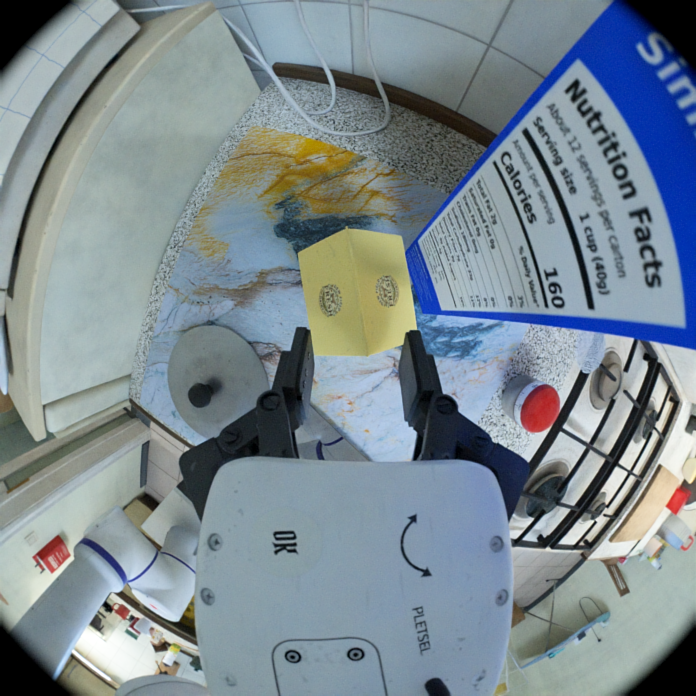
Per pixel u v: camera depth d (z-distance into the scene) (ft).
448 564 0.168
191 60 0.406
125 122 0.398
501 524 0.194
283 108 0.847
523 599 5.049
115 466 3.401
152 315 1.014
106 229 0.597
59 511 1.777
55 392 0.574
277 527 0.196
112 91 0.274
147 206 0.733
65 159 0.309
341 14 0.385
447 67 0.522
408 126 0.843
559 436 1.153
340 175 0.890
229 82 0.639
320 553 0.178
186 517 1.897
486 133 0.746
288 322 0.983
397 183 0.885
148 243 0.848
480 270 0.397
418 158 0.868
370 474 0.244
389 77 0.693
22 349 0.407
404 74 0.646
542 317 0.269
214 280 0.972
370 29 0.443
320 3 0.334
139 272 0.877
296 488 0.229
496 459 0.293
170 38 0.259
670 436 0.978
